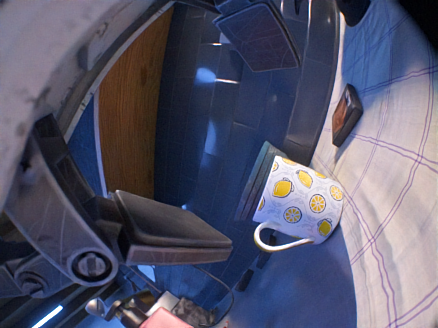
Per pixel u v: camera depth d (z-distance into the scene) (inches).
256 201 9.17
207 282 29.45
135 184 21.08
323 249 4.59
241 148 15.28
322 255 4.45
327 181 4.72
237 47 2.23
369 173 2.95
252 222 10.48
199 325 17.00
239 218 10.59
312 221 4.62
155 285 50.05
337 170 5.65
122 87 12.70
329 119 8.46
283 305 5.14
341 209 4.12
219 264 24.73
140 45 11.19
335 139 5.64
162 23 11.04
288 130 12.05
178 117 17.56
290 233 5.53
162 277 41.66
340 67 5.95
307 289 4.17
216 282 27.73
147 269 45.60
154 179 24.47
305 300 3.84
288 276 6.59
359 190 3.39
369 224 2.41
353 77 4.12
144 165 21.18
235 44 2.17
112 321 102.76
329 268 3.56
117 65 10.74
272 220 5.54
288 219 5.11
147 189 23.91
